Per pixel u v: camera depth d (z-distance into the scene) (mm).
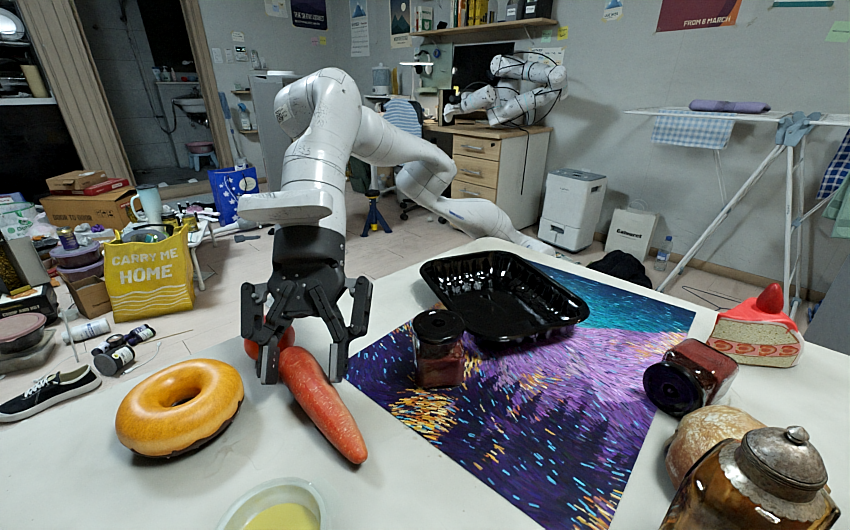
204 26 3329
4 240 1587
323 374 377
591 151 2539
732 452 205
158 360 1517
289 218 367
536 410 378
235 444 342
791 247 1961
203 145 4597
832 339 1054
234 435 350
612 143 2429
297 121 440
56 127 3179
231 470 319
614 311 542
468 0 2684
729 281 2155
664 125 1758
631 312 540
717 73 1960
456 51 2900
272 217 363
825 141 1761
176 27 4441
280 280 392
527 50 2640
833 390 407
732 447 209
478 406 382
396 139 561
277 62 3834
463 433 353
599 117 2437
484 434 352
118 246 1600
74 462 325
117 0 4038
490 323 513
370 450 337
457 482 311
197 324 1741
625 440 347
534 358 449
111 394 395
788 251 1521
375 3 3539
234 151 3828
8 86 3720
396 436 351
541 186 2839
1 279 1603
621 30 2204
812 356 458
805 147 1814
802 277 1967
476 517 286
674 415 369
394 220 3055
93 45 4024
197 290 2021
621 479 313
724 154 2041
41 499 296
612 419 369
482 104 2218
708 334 496
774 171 1919
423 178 703
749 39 1837
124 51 4205
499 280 623
